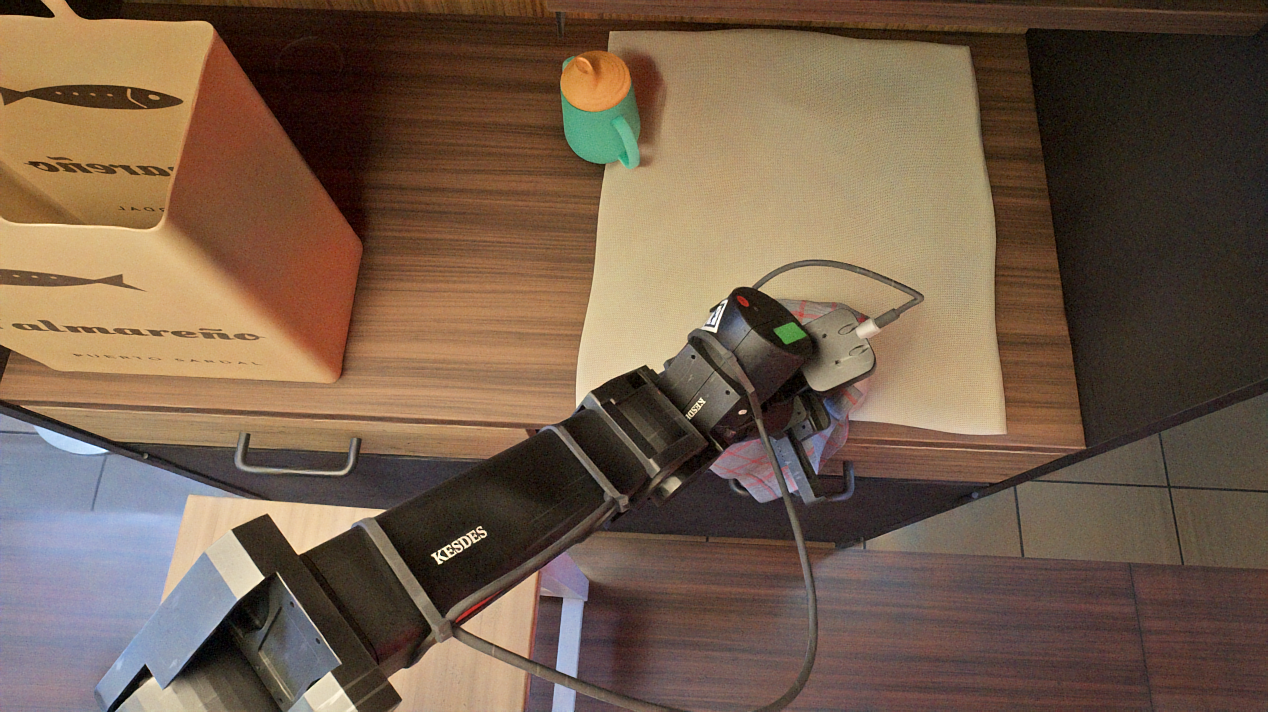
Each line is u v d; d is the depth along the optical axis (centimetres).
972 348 72.8
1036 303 74.4
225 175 51.2
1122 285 65.7
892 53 83.7
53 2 48.0
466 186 78.9
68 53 52.4
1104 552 154.1
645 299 74.6
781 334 48.1
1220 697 145.4
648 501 47.7
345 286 72.7
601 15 85.3
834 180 78.8
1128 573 152.8
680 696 146.0
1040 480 158.8
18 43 51.8
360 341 73.5
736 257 76.0
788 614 150.6
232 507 69.4
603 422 43.2
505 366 72.6
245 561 27.9
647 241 76.6
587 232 77.1
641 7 52.7
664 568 153.5
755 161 79.6
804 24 85.1
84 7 81.0
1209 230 55.9
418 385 72.1
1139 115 64.5
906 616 150.4
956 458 75.9
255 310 56.1
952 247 76.2
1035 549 154.4
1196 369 56.6
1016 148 80.0
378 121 81.5
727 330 47.6
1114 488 158.2
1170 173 60.3
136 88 55.6
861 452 75.4
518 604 66.6
